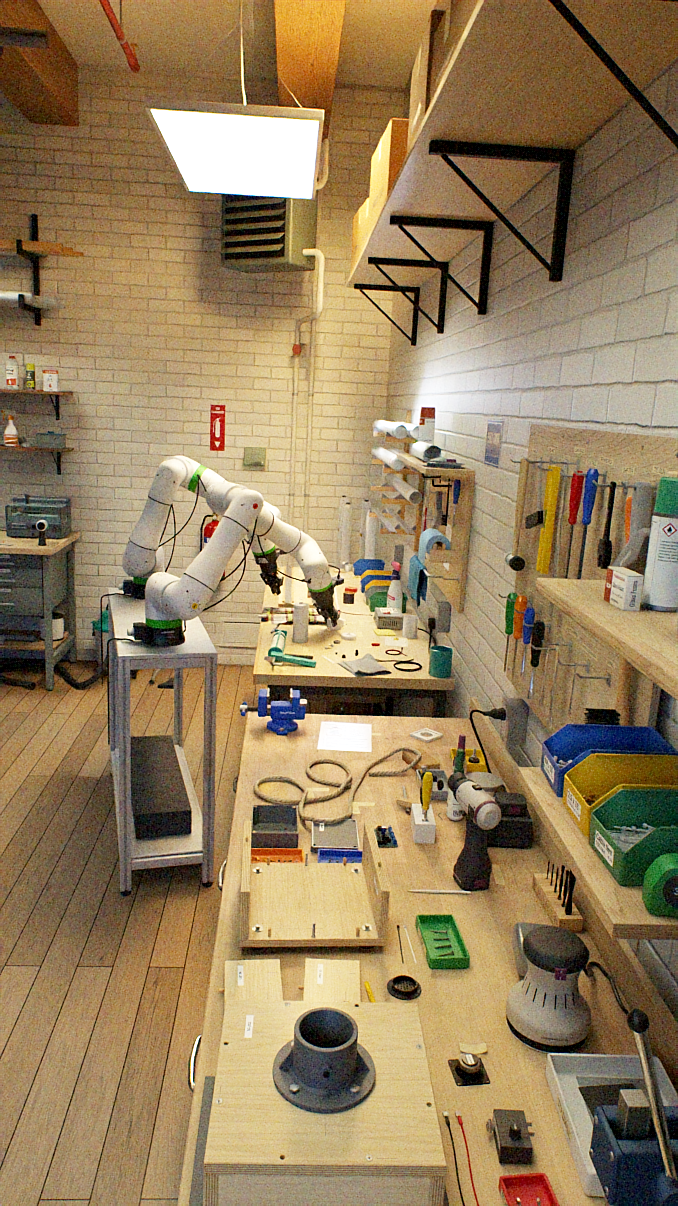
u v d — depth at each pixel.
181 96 5.248
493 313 2.728
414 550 4.085
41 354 5.550
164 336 5.563
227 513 3.049
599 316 1.777
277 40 3.858
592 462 1.688
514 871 1.787
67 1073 2.381
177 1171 2.097
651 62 1.468
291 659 3.092
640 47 1.411
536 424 2.088
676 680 0.819
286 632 3.359
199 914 3.141
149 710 5.140
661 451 1.378
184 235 5.430
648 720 1.394
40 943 2.932
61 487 5.750
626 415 1.615
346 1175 0.900
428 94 2.027
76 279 5.457
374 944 1.490
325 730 2.503
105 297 5.490
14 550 5.115
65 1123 2.218
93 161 5.306
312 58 4.040
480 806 1.652
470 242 3.131
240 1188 0.898
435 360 3.810
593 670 1.644
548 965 1.268
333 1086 0.979
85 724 4.875
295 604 3.375
